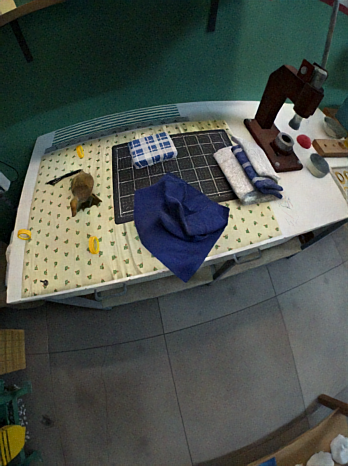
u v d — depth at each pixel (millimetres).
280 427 850
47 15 306
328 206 515
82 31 379
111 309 1148
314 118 739
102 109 631
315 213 500
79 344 1051
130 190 505
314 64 346
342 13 372
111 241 446
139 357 1046
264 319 1150
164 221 434
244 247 449
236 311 1178
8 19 206
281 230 472
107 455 774
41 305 1130
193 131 618
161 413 909
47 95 502
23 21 290
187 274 430
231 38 490
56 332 1067
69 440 786
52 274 405
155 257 433
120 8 357
